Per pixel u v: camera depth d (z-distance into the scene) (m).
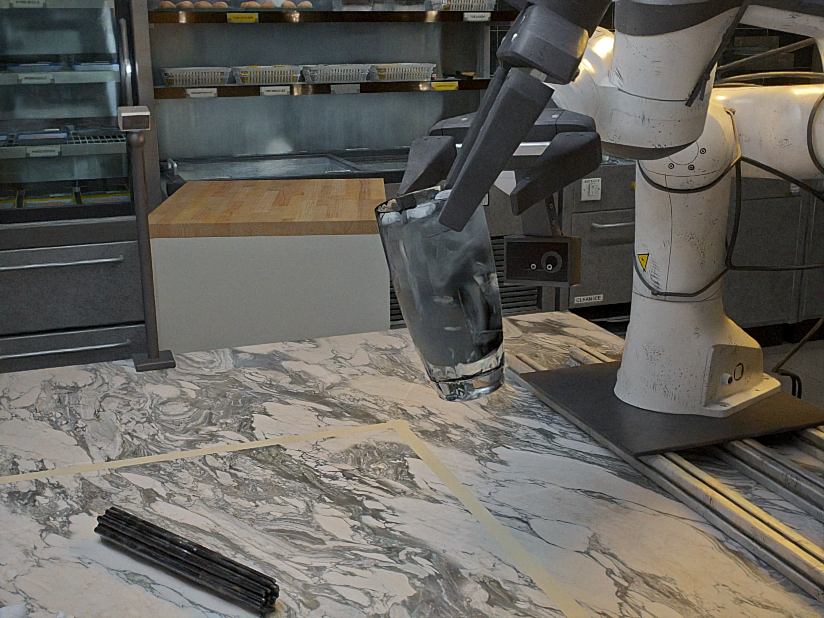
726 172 1.138
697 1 0.850
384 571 0.956
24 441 1.269
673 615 0.880
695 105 0.910
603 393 1.314
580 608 0.892
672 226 1.189
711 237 1.199
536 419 1.325
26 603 0.907
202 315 2.643
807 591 0.911
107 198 3.713
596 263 4.059
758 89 1.198
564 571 0.953
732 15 0.874
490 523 1.047
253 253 2.605
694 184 1.124
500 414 1.344
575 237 0.917
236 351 1.619
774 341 4.550
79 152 3.399
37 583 0.940
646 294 1.241
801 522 1.043
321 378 1.489
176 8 3.696
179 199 2.942
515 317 1.796
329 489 1.128
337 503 1.094
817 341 4.620
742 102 1.203
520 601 0.904
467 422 1.317
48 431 1.300
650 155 0.944
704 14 0.859
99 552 0.996
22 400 1.411
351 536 1.023
